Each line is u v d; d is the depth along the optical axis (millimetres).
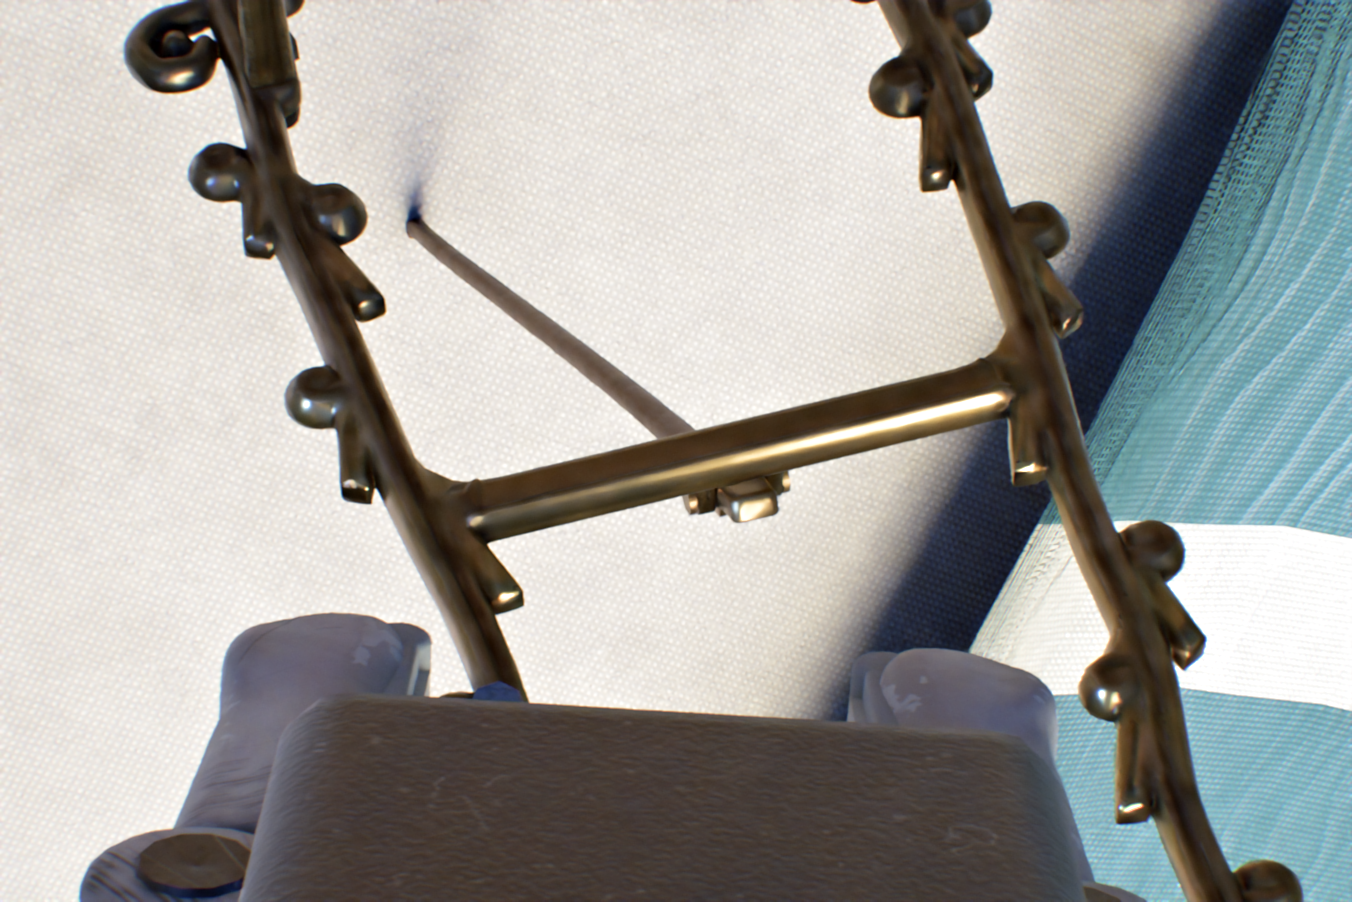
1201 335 528
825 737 135
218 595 537
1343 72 514
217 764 206
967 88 383
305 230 371
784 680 579
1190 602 572
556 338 427
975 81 385
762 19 506
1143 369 525
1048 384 356
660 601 562
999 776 133
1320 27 509
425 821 126
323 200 373
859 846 127
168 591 534
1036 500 572
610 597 559
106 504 522
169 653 541
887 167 527
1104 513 345
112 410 513
